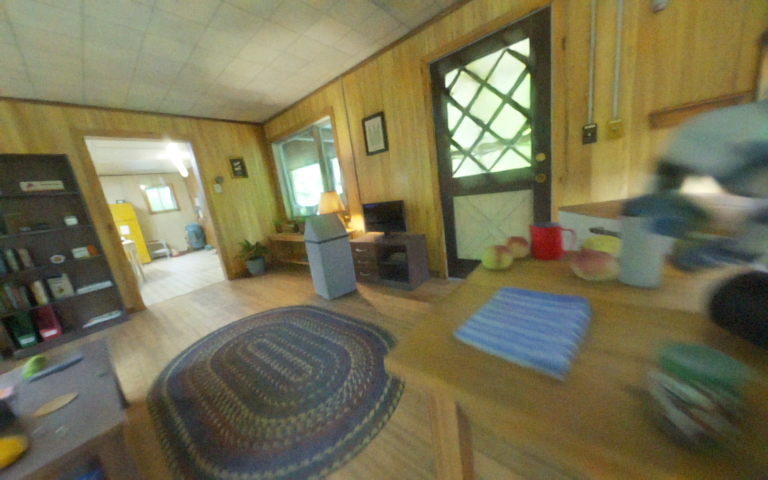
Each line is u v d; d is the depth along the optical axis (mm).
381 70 2537
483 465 908
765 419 260
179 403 1424
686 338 384
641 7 1416
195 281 4046
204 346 1998
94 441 751
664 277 571
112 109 2833
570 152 1765
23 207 2394
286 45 2176
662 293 510
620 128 1555
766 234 196
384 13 1959
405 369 411
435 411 453
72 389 997
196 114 3370
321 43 2222
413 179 2613
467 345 442
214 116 3534
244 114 3626
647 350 372
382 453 999
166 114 3195
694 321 417
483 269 779
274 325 2172
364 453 1009
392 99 2539
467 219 2370
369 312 2166
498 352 405
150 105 2913
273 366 1624
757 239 201
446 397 369
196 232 7425
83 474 948
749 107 186
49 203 2509
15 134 2369
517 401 321
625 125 1566
